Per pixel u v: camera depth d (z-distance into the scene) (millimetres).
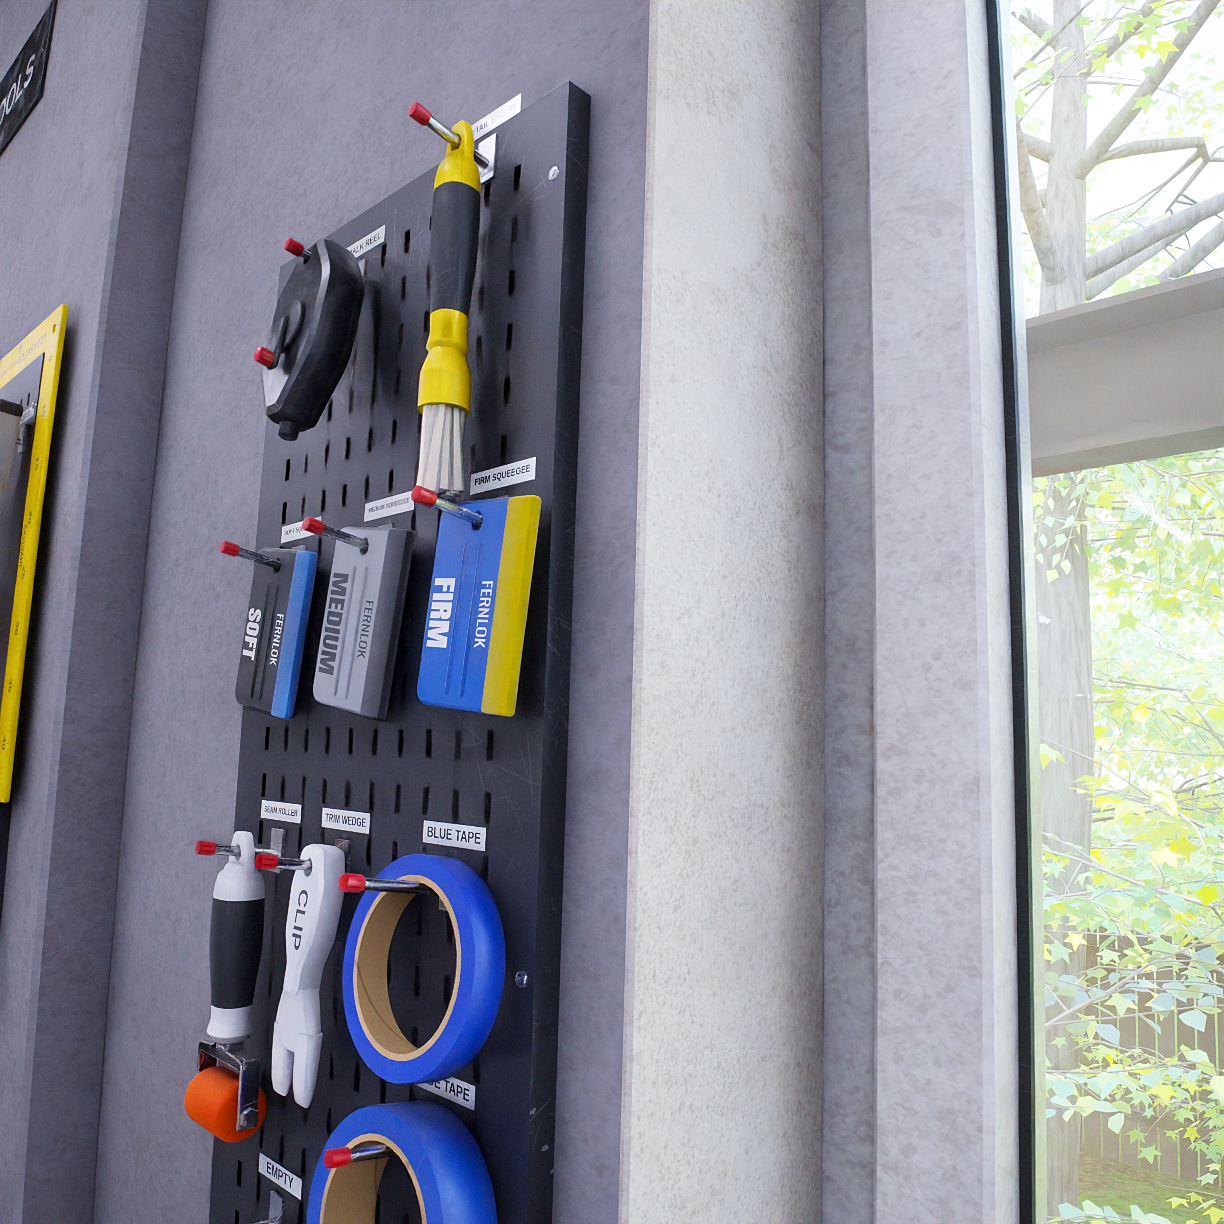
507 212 506
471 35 581
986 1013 442
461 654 461
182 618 767
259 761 619
